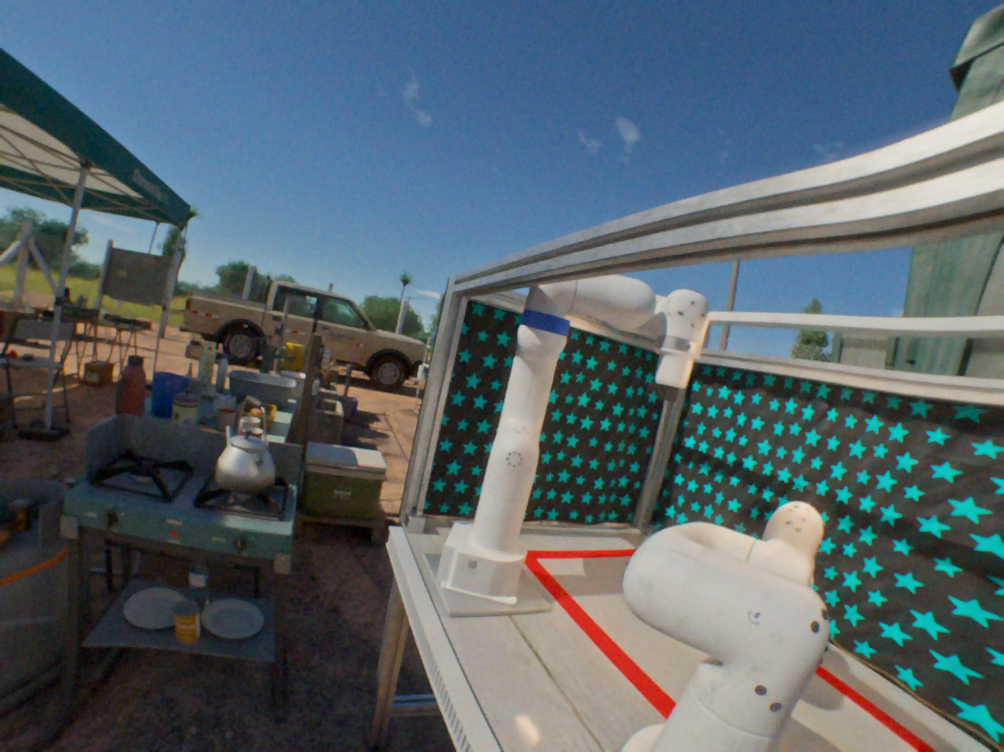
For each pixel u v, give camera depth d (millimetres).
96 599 1109
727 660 231
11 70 1497
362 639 1460
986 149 121
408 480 903
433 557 748
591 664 517
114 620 855
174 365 5847
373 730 918
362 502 2278
